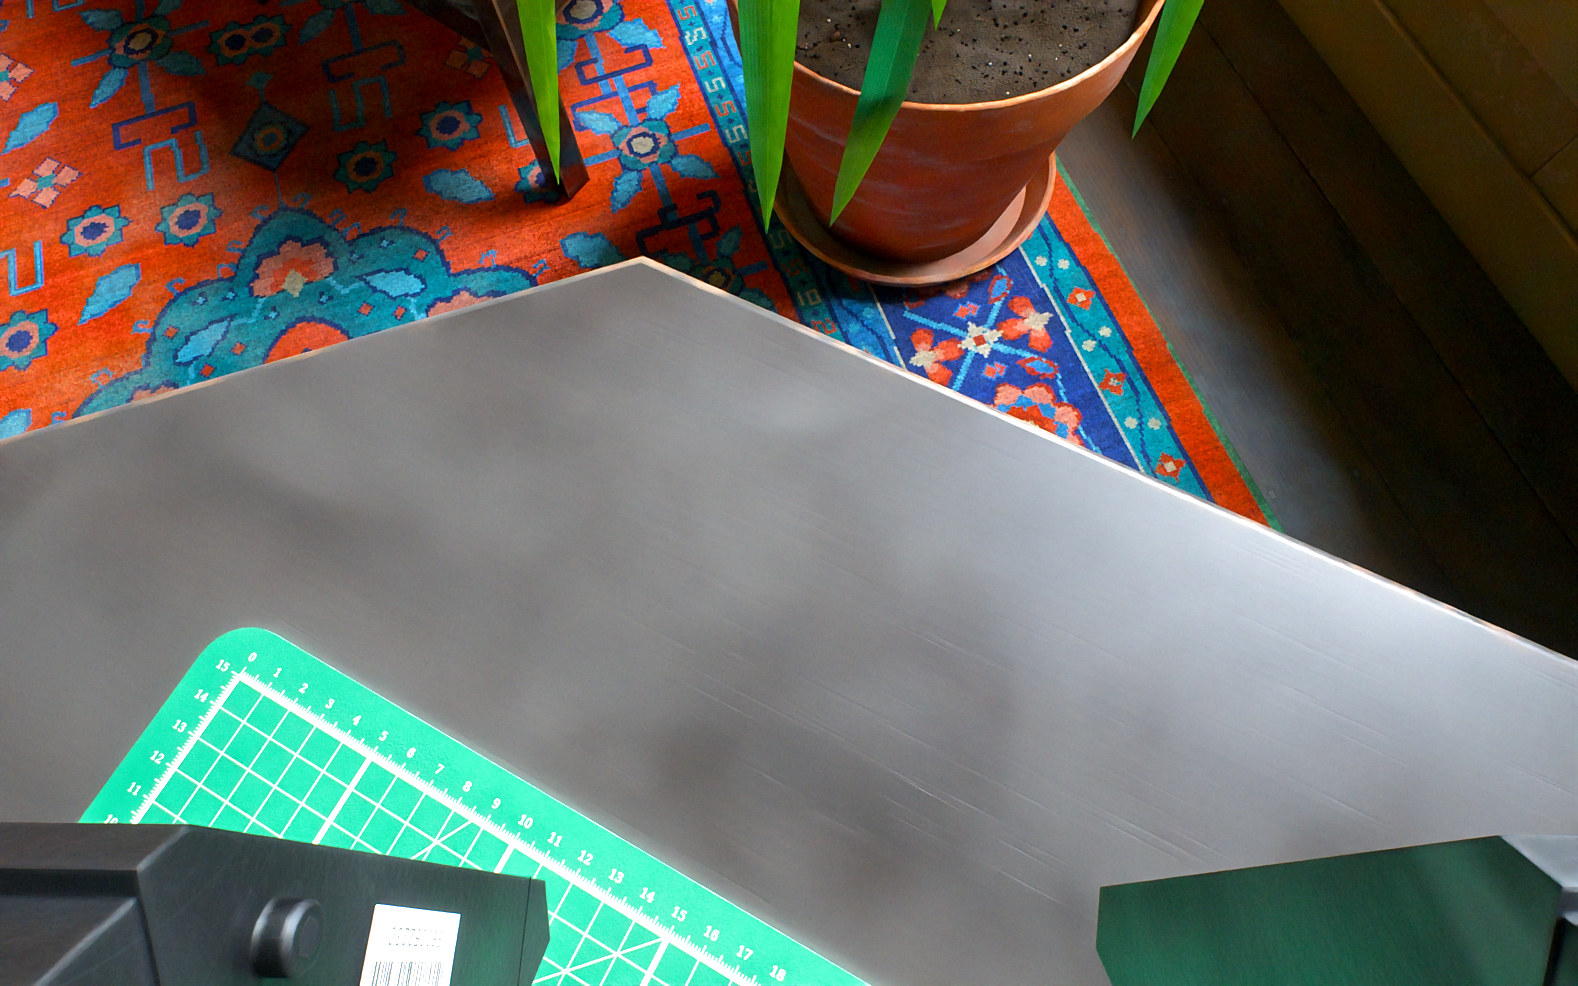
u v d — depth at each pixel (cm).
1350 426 105.5
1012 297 112.6
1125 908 12.5
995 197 98.6
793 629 26.6
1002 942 23.4
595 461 28.8
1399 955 6.6
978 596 26.7
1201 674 25.6
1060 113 82.2
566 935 23.8
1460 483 102.5
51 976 5.1
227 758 25.8
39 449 29.9
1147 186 118.6
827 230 115.1
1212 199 117.5
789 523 27.7
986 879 24.0
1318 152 119.2
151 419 30.1
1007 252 109.4
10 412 113.5
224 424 29.9
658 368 29.9
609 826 24.9
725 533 27.7
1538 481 102.1
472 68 130.2
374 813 25.1
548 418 29.4
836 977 23.1
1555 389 105.9
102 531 28.7
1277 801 24.3
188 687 26.6
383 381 30.2
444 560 27.8
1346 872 7.3
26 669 27.2
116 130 129.2
